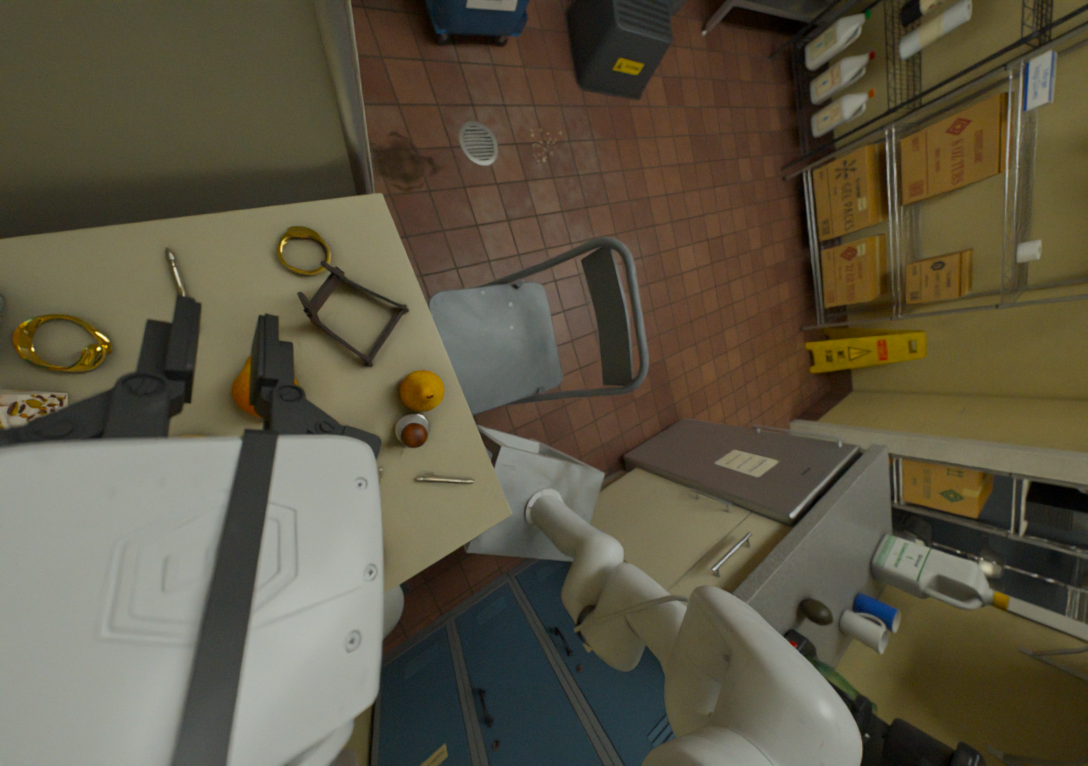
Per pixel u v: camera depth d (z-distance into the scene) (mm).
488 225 1307
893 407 2309
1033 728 811
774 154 2193
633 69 1440
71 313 361
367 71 1078
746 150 2049
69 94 270
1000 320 1943
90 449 81
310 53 301
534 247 1409
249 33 270
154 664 72
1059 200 1651
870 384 2597
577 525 687
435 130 1189
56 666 64
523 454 834
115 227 371
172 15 242
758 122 2086
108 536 76
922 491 2032
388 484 528
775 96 2151
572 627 1086
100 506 78
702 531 1065
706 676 318
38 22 223
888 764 648
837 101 1959
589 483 943
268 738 78
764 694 228
